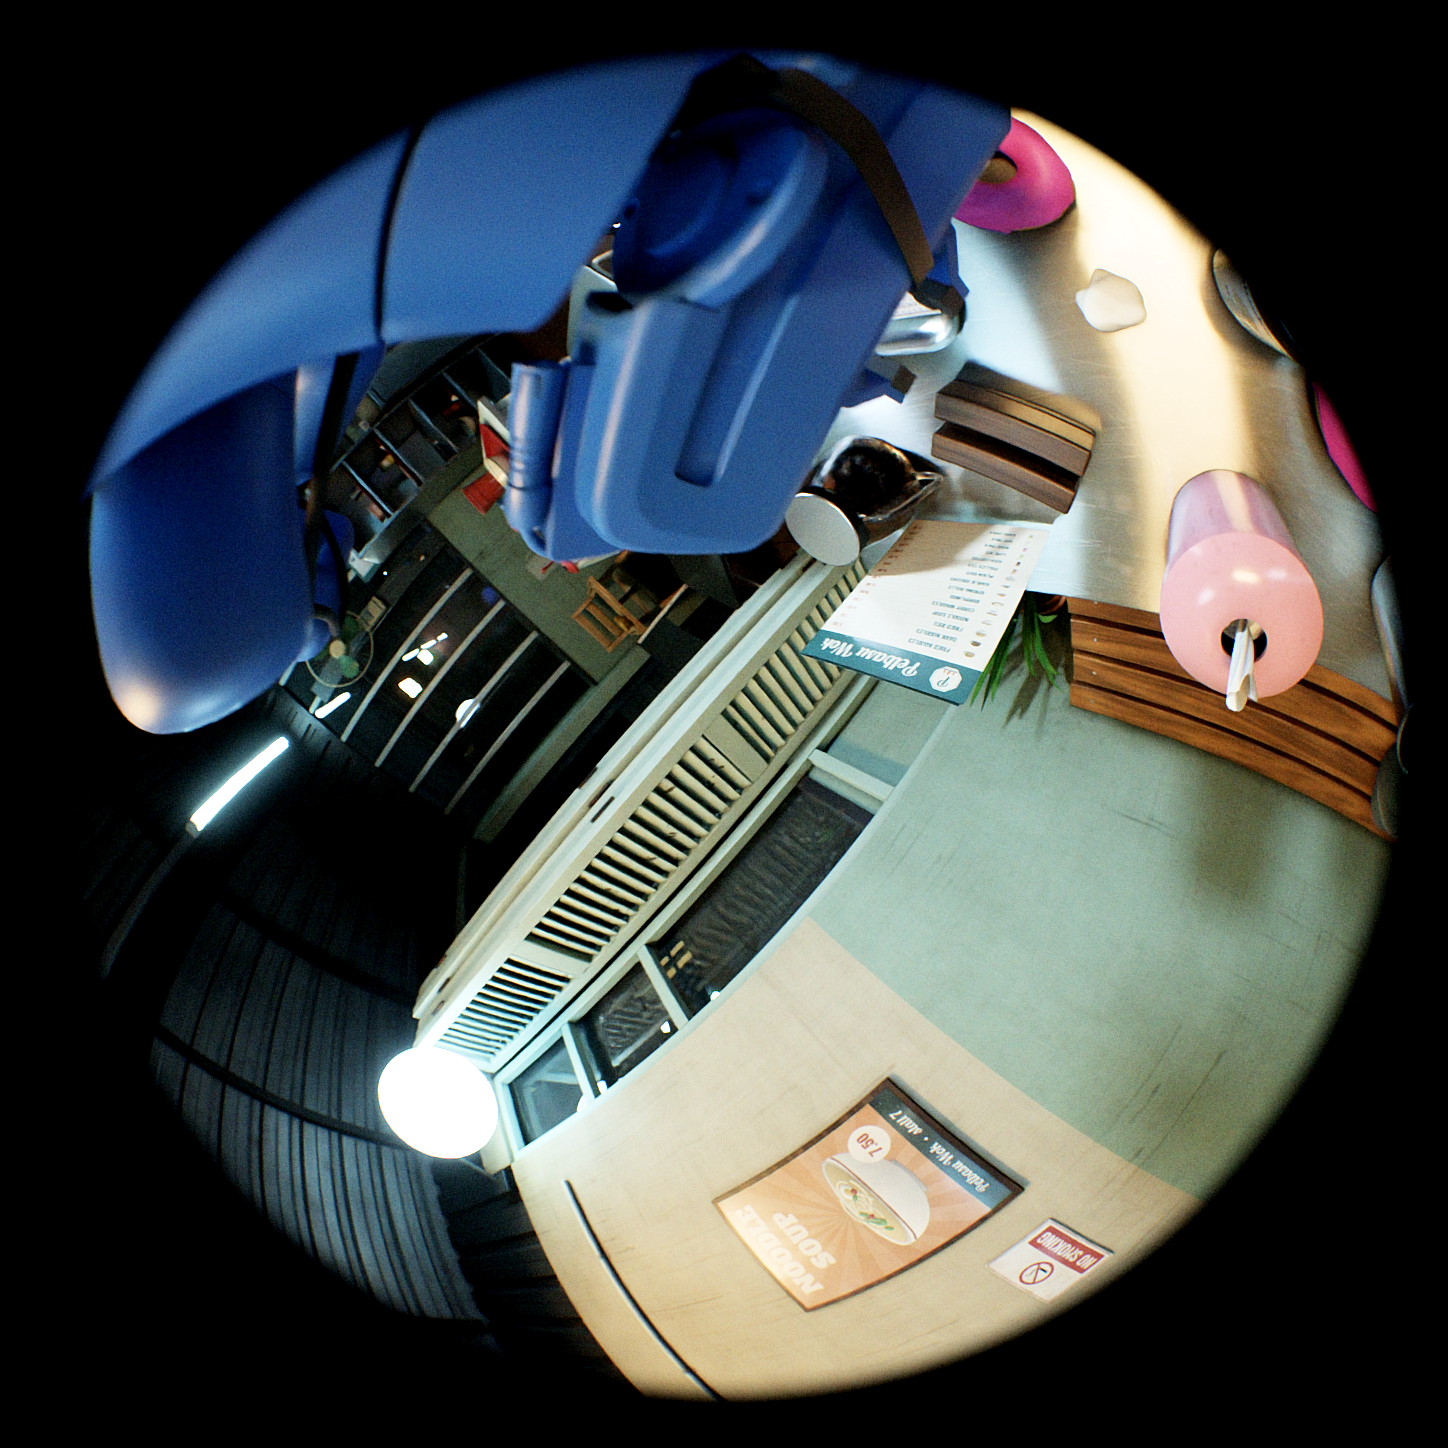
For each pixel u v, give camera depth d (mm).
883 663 272
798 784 1184
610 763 1130
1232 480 73
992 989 504
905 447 300
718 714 1030
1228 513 76
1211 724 387
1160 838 433
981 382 192
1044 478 190
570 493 87
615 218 110
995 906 598
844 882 835
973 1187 250
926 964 611
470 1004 877
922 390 235
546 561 2295
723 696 1022
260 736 1491
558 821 1132
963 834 731
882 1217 278
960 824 749
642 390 61
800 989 722
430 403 1422
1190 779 430
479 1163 704
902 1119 418
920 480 322
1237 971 180
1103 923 437
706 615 3489
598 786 1095
